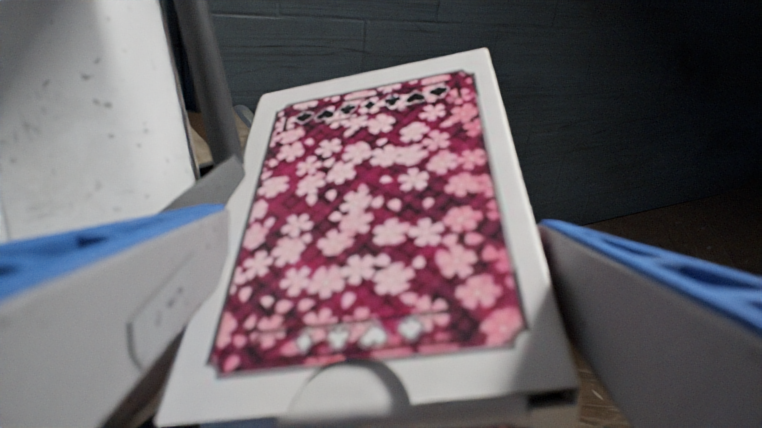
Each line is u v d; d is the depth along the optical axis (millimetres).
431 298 81
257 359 80
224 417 75
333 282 88
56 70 94
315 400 75
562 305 83
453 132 109
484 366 71
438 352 74
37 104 93
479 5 1412
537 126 1754
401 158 107
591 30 1668
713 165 2499
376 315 81
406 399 72
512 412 69
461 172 100
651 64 1902
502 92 1603
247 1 1115
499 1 1439
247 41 1154
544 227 95
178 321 75
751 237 2202
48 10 95
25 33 96
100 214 95
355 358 77
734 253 2050
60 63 94
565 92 1744
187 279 76
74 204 92
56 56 94
